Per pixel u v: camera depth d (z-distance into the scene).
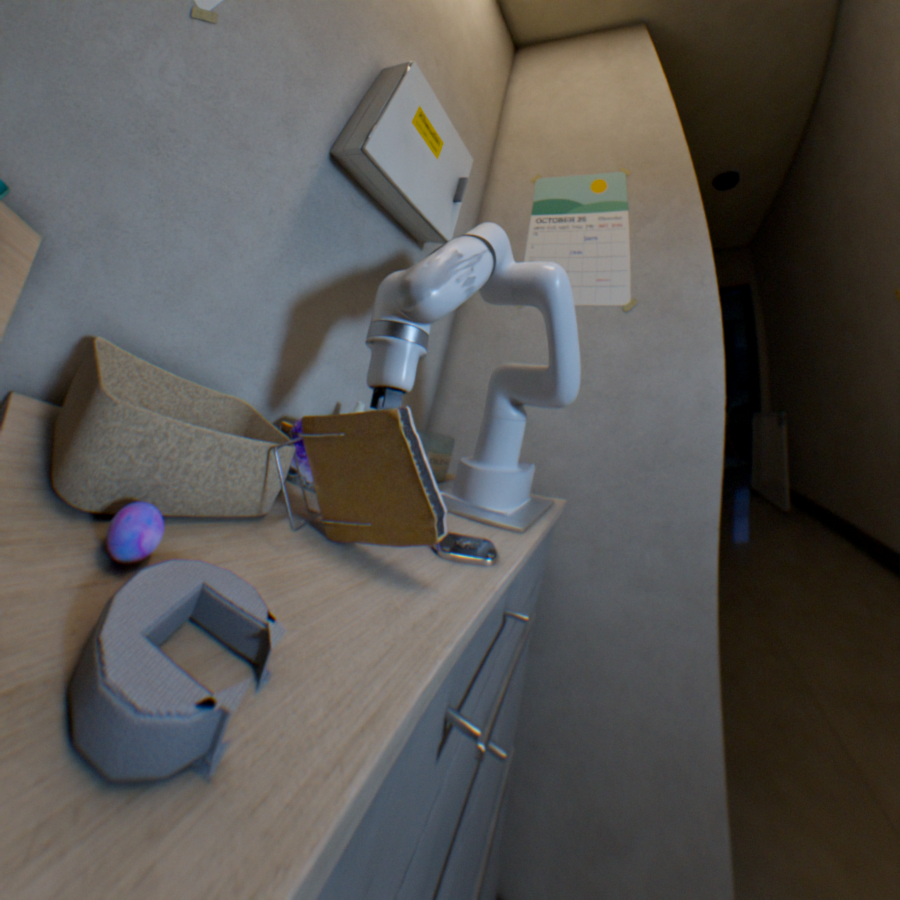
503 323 0.759
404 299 0.336
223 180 0.366
